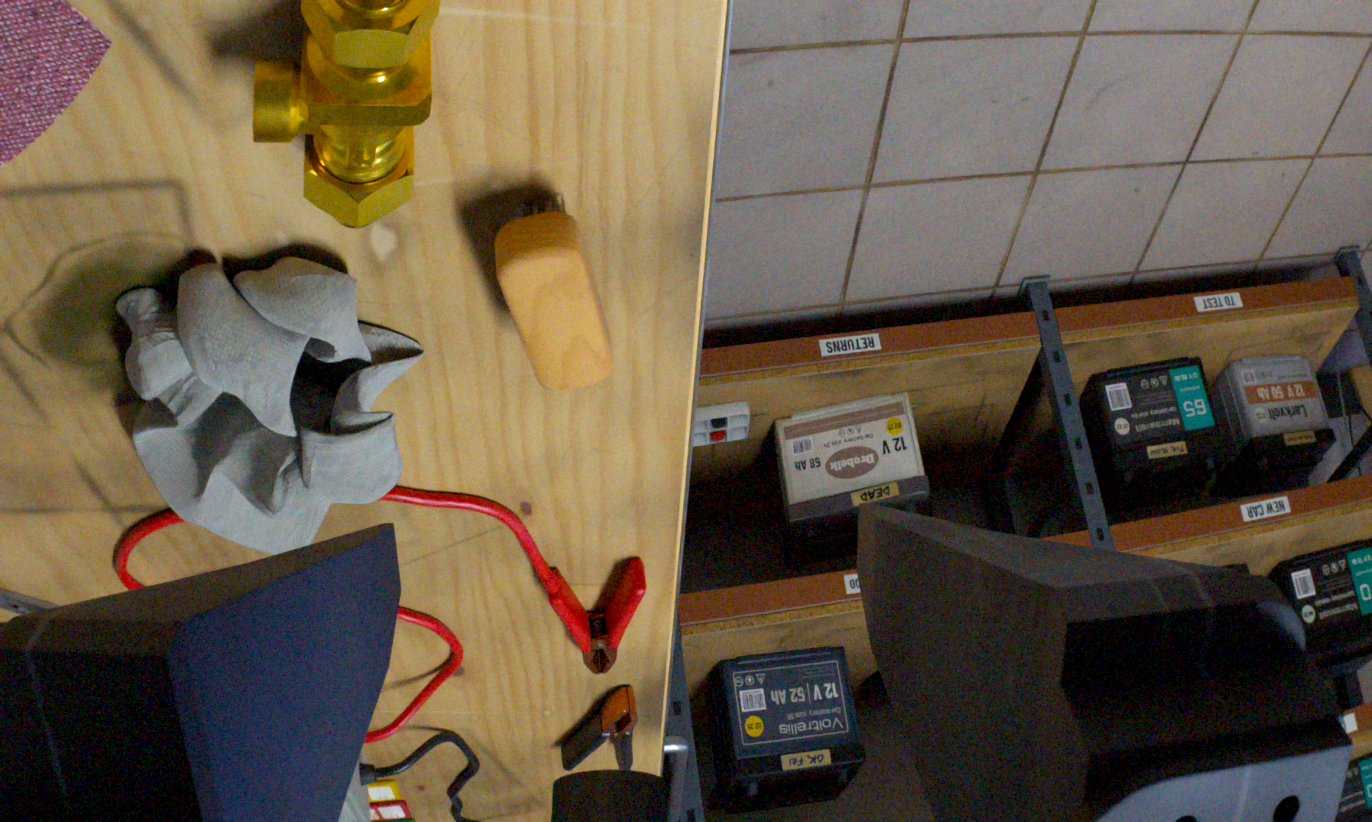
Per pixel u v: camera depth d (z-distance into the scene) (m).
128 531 0.720
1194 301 2.450
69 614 0.129
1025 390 2.789
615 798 0.106
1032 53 1.947
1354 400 2.964
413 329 0.612
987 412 2.562
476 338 0.626
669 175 0.555
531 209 0.558
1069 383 2.356
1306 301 2.469
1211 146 2.193
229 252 0.544
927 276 2.388
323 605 0.167
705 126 0.534
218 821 0.133
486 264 0.583
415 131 0.508
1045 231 2.330
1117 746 0.117
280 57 0.463
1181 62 2.003
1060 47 1.944
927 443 2.624
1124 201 2.290
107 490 0.681
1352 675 2.613
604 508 0.784
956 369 2.410
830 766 2.179
